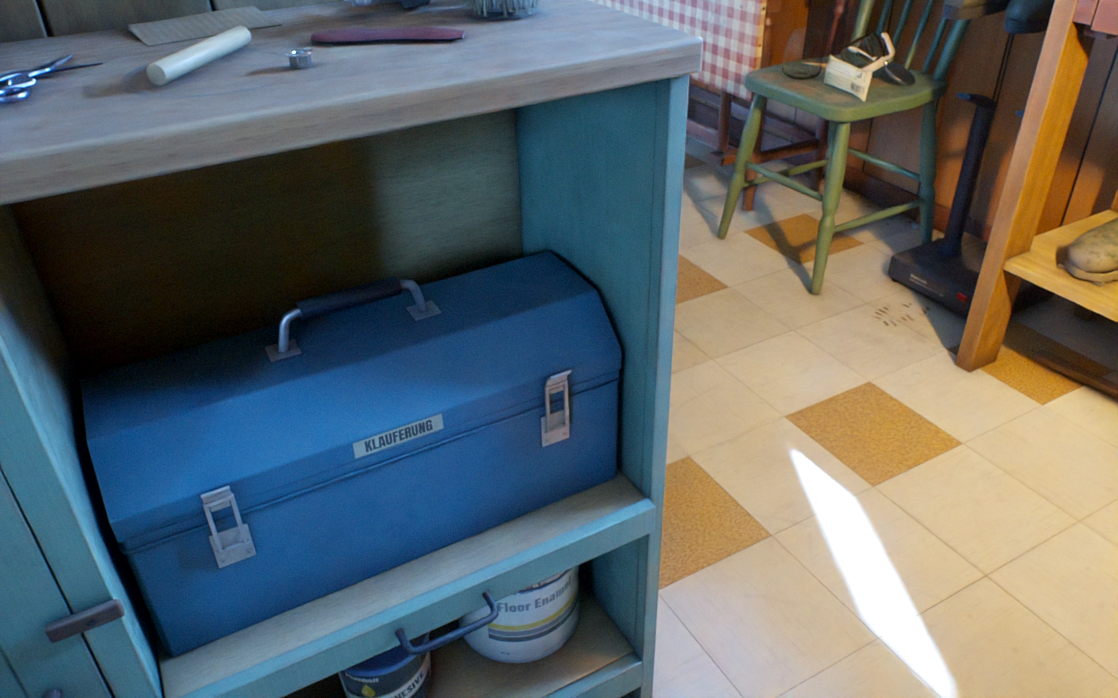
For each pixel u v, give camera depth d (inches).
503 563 33.04
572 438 34.65
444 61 24.11
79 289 31.77
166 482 27.04
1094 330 73.46
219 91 22.08
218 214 33.01
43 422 22.93
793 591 50.25
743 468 59.48
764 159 93.61
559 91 24.23
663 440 34.62
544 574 33.98
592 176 32.72
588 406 34.24
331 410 29.38
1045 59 55.91
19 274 26.47
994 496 56.58
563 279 34.99
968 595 49.70
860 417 64.02
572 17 28.55
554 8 29.83
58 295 31.50
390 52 25.12
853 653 46.54
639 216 30.44
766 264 85.07
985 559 52.00
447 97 22.65
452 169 37.06
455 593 31.91
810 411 64.78
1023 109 78.60
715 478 58.67
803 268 84.20
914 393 66.40
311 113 21.09
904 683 44.92
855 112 71.57
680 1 89.99
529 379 32.06
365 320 32.57
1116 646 46.55
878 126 94.09
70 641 25.28
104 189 30.60
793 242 89.09
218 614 29.91
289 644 30.27
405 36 25.95
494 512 34.42
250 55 25.19
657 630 48.12
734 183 86.08
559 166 34.99
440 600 31.67
